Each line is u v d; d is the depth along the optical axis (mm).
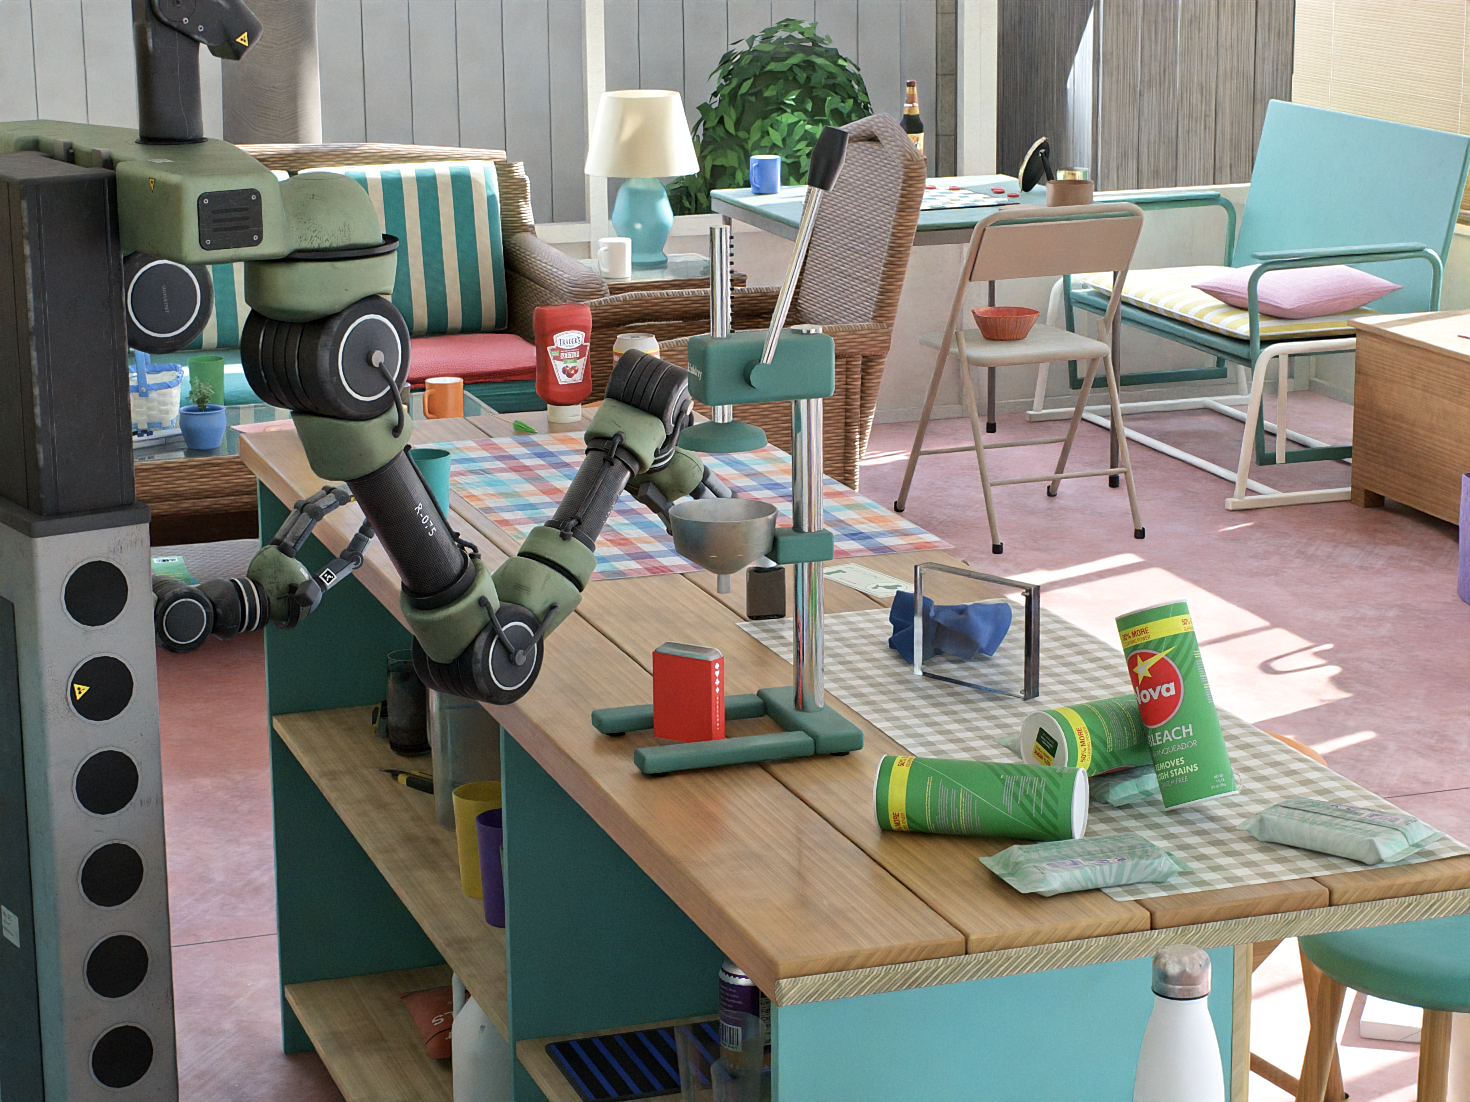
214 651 7104
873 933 2672
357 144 8529
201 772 6249
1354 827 2849
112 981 3199
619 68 10823
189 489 6837
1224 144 10274
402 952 4902
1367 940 3389
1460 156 8447
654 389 3411
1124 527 8154
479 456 4531
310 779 4798
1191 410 9605
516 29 10683
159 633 3493
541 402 8076
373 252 3015
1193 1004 2562
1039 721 2960
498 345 8225
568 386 4747
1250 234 9401
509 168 8630
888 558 3928
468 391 8004
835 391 7183
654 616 3673
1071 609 7374
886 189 7281
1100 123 10126
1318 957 3419
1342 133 9006
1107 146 10146
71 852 3151
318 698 4775
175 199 2927
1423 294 8518
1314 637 7117
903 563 3903
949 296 9471
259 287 3020
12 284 3069
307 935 4848
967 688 3371
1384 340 8162
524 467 4456
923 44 11102
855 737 3141
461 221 8474
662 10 10828
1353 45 9253
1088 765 2951
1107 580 7630
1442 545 7932
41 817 3152
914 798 2887
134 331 3390
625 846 2994
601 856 3517
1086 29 10117
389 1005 4766
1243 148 10298
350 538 4061
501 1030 3590
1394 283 8655
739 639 3573
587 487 3379
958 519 8260
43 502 3085
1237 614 7315
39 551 3075
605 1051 3490
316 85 9671
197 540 8127
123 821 3173
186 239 2927
